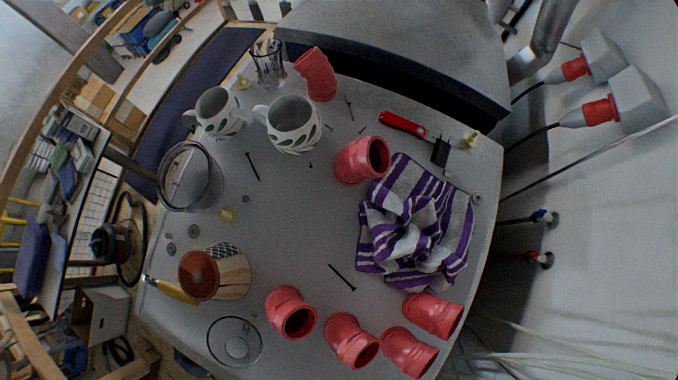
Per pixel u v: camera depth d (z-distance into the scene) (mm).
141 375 1039
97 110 2150
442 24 534
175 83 1699
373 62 553
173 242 373
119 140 1325
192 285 266
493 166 418
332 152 417
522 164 673
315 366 324
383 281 364
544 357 200
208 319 340
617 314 171
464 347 585
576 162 351
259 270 367
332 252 376
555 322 297
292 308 261
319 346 335
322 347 335
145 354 984
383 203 366
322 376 319
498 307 536
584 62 294
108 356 1043
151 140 1544
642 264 158
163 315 334
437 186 400
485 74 485
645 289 142
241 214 389
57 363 661
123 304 1124
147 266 360
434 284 342
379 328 344
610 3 233
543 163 542
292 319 312
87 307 937
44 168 2633
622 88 194
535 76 625
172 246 360
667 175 143
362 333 273
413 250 325
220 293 284
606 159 280
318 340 338
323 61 365
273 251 375
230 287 303
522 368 312
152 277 353
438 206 375
